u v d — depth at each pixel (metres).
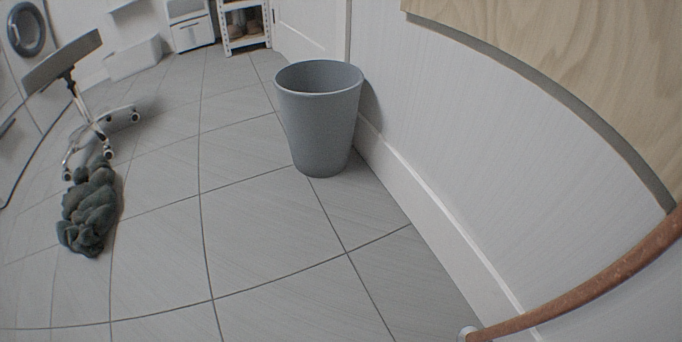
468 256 0.378
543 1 0.137
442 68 0.333
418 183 0.474
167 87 1.118
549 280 0.227
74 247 0.370
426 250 0.491
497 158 0.290
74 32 1.025
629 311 0.093
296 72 0.573
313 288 0.436
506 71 0.232
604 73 0.109
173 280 0.422
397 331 0.374
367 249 0.497
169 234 0.501
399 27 0.384
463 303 0.400
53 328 0.237
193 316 0.374
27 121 0.677
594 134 0.146
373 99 0.563
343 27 0.539
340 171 0.648
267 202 0.582
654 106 0.065
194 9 1.364
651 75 0.059
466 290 0.398
